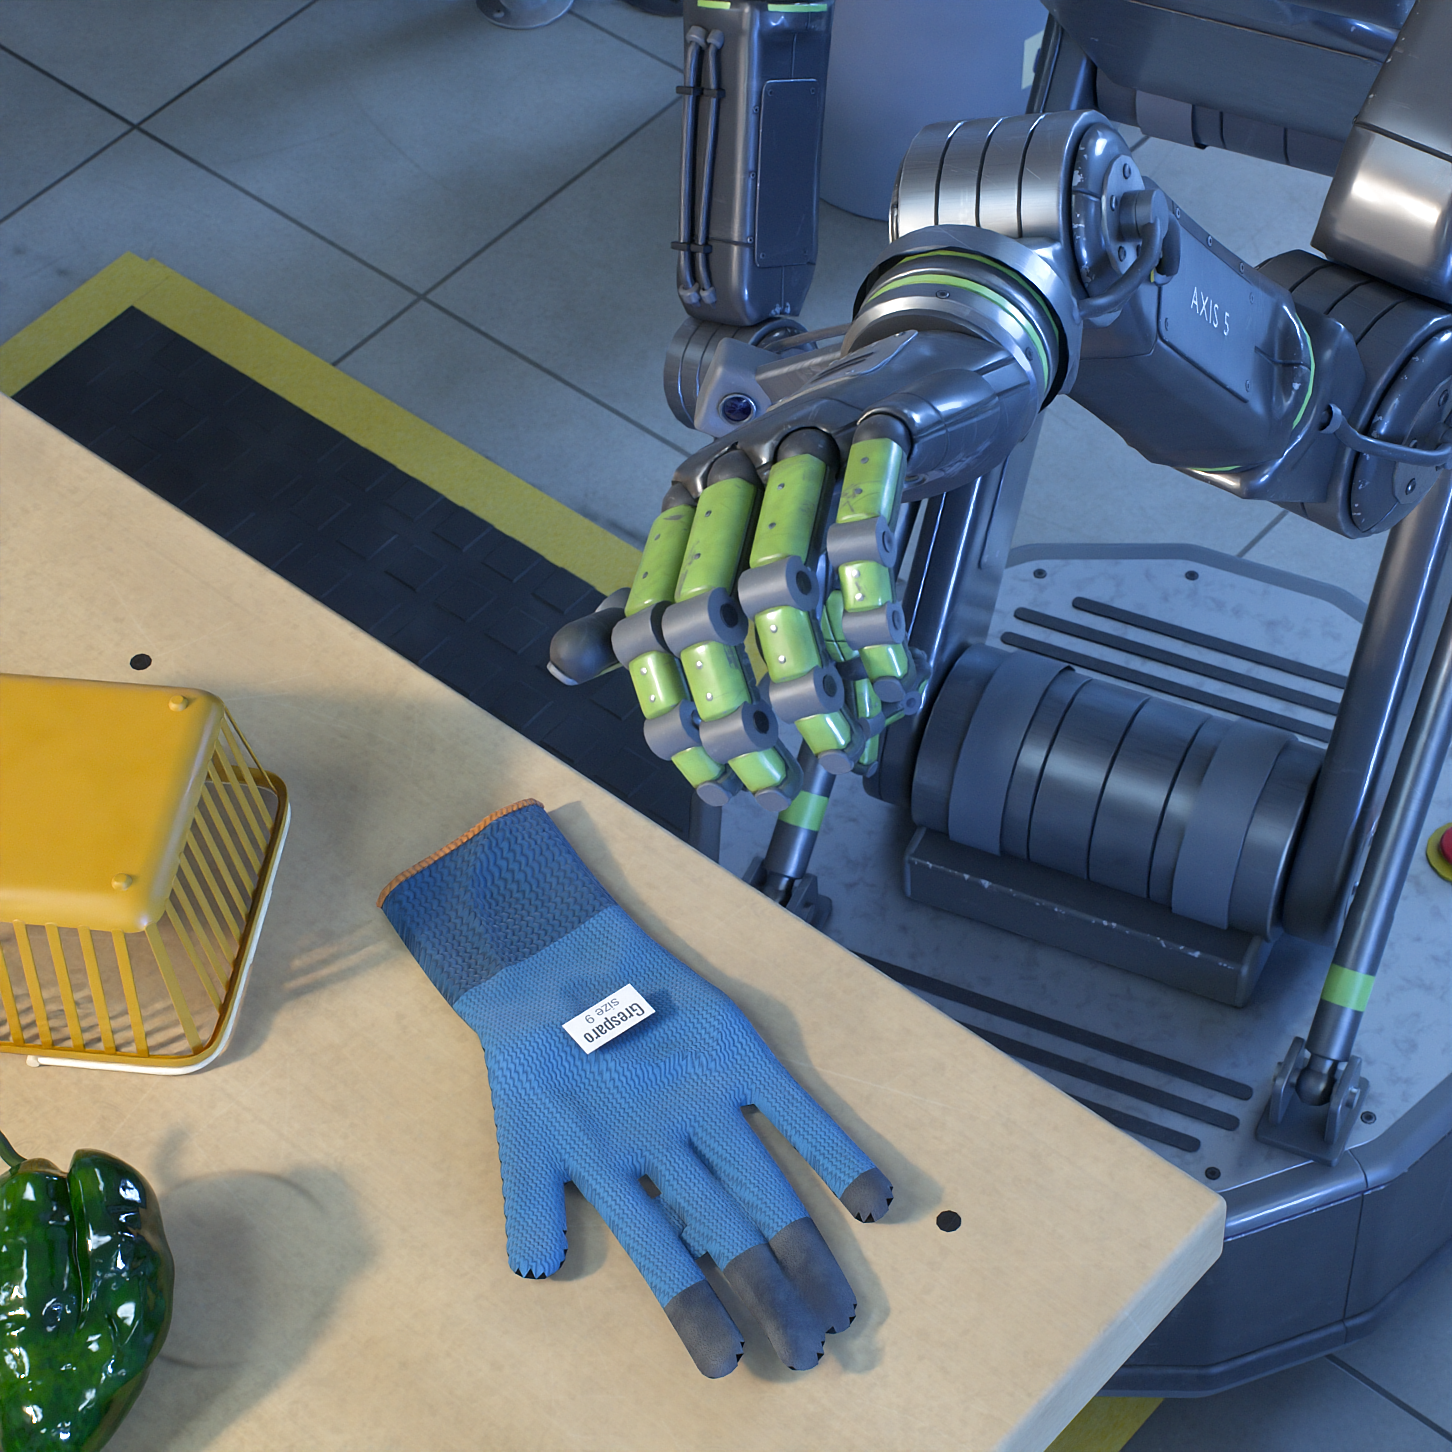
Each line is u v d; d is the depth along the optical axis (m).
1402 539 1.937
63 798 1.291
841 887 2.107
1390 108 1.321
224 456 2.711
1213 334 1.180
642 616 0.941
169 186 2.918
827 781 2.056
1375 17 1.516
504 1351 1.229
